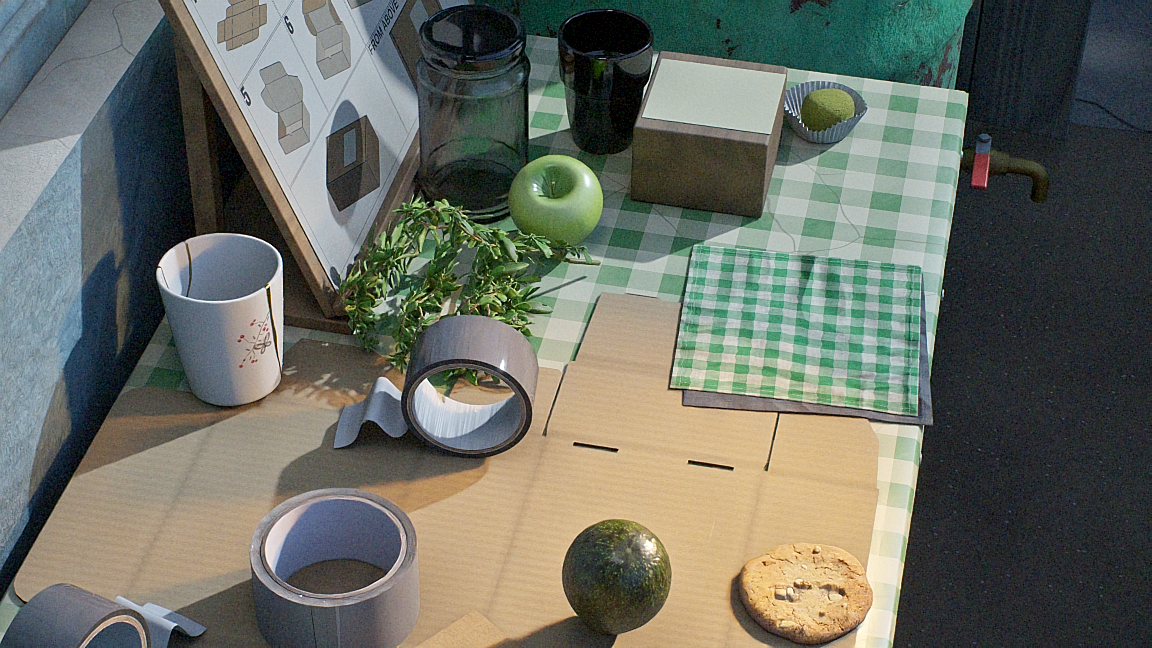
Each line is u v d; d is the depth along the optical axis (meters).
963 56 3.171
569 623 1.444
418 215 1.623
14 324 1.466
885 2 2.133
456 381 1.635
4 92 1.534
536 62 1.977
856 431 1.595
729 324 1.684
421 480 1.547
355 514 1.457
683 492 1.543
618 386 1.629
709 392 1.624
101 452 1.564
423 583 1.470
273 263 1.594
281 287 1.576
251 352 1.570
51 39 1.601
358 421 1.582
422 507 1.526
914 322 1.695
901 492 1.551
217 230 1.679
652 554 1.369
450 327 1.537
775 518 1.524
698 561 1.490
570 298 1.714
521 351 1.540
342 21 1.749
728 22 2.097
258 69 1.613
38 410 1.529
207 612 1.446
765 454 1.575
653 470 1.560
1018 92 3.171
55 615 1.319
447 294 1.655
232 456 1.563
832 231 1.788
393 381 1.629
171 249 1.589
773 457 1.572
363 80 1.766
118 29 1.634
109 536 1.499
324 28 1.719
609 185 1.832
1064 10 3.065
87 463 1.555
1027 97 3.170
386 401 1.574
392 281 1.687
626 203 1.813
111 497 1.528
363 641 1.401
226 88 1.568
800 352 1.663
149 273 1.707
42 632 1.312
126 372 1.690
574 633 1.437
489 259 1.681
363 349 1.657
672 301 1.714
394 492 1.537
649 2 2.098
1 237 1.434
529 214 1.717
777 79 1.825
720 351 1.659
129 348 1.689
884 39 2.163
